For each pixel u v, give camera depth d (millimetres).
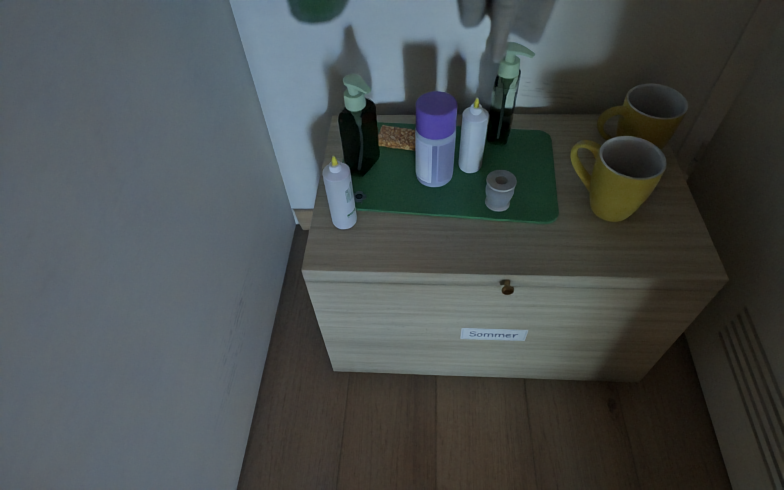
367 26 837
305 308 1104
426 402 959
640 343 837
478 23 366
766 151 783
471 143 775
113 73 517
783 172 743
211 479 773
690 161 1017
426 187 815
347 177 693
